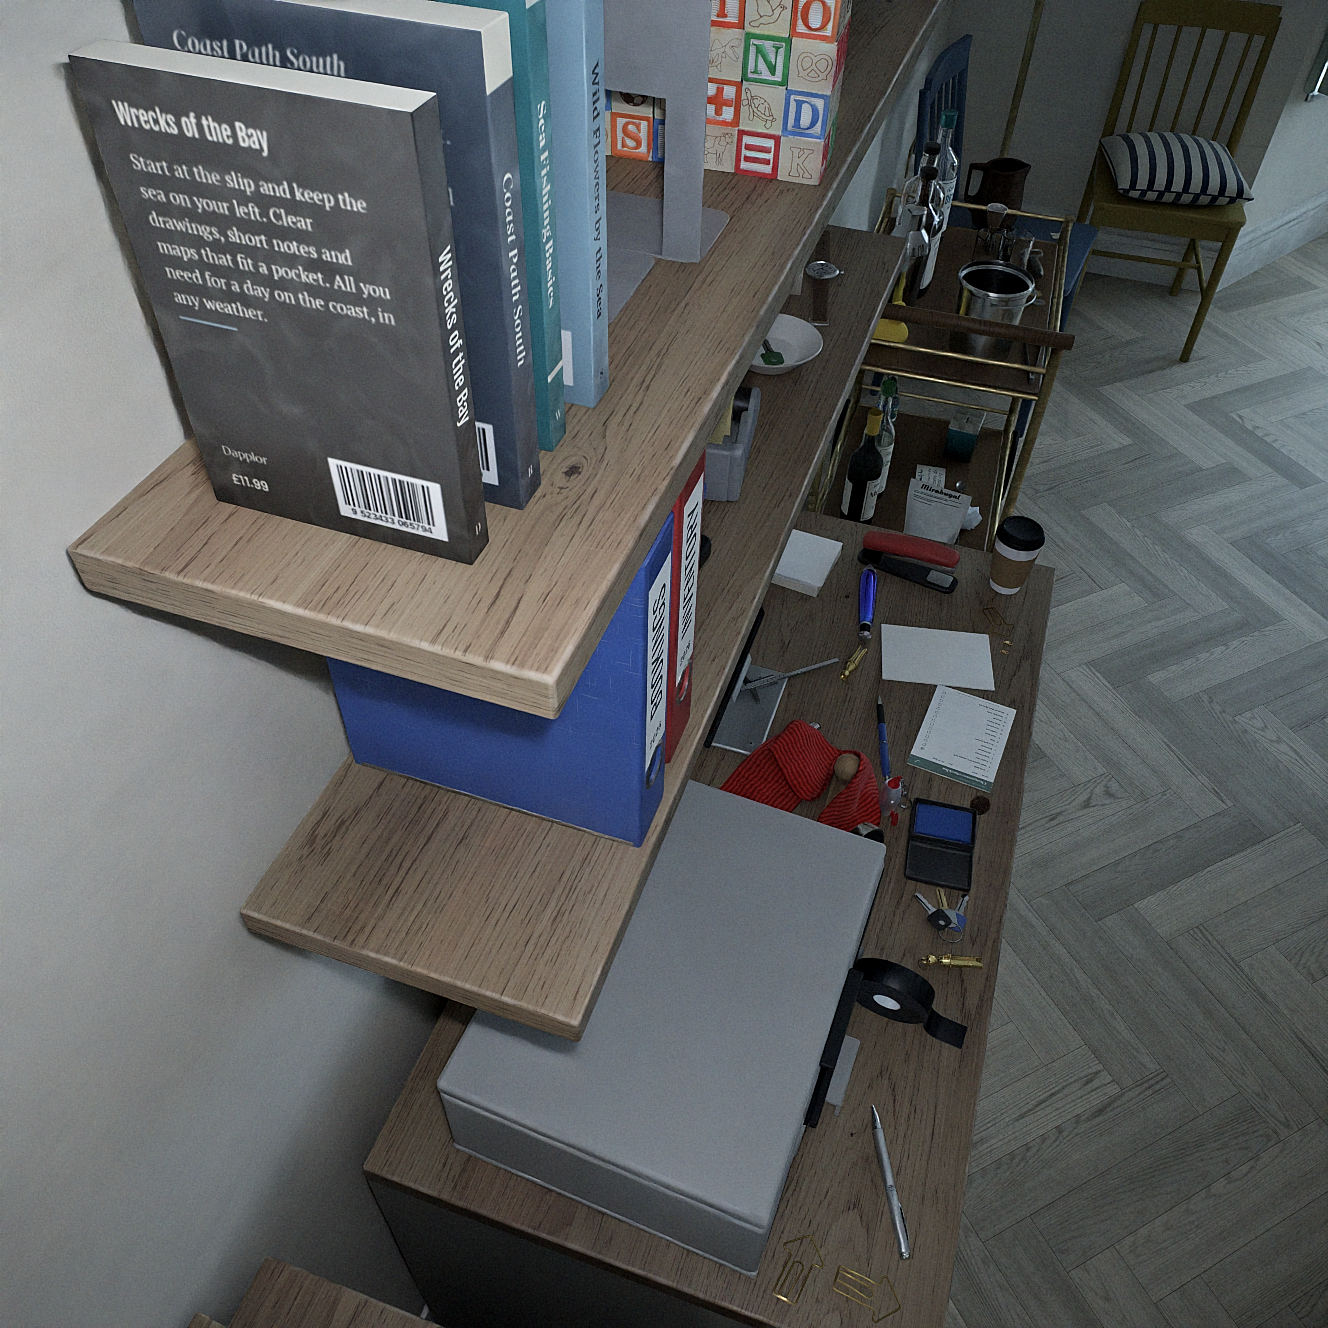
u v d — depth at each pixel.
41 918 0.571
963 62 2.946
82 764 0.571
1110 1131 1.825
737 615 0.906
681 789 0.798
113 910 0.625
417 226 0.378
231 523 0.503
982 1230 1.714
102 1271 0.707
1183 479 3.074
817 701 1.451
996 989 1.995
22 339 0.470
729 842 1.117
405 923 0.703
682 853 1.106
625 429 0.563
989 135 3.720
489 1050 0.961
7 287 0.456
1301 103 3.460
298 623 0.471
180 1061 0.732
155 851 0.649
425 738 0.738
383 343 0.418
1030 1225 1.721
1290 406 3.346
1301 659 2.600
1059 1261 1.687
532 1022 0.678
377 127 0.358
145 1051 0.691
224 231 0.406
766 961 1.027
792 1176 1.038
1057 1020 1.957
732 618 0.904
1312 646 2.631
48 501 0.505
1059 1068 1.897
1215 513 2.973
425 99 0.358
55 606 0.526
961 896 1.251
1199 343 3.586
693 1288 0.970
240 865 0.742
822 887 1.084
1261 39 3.301
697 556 0.706
